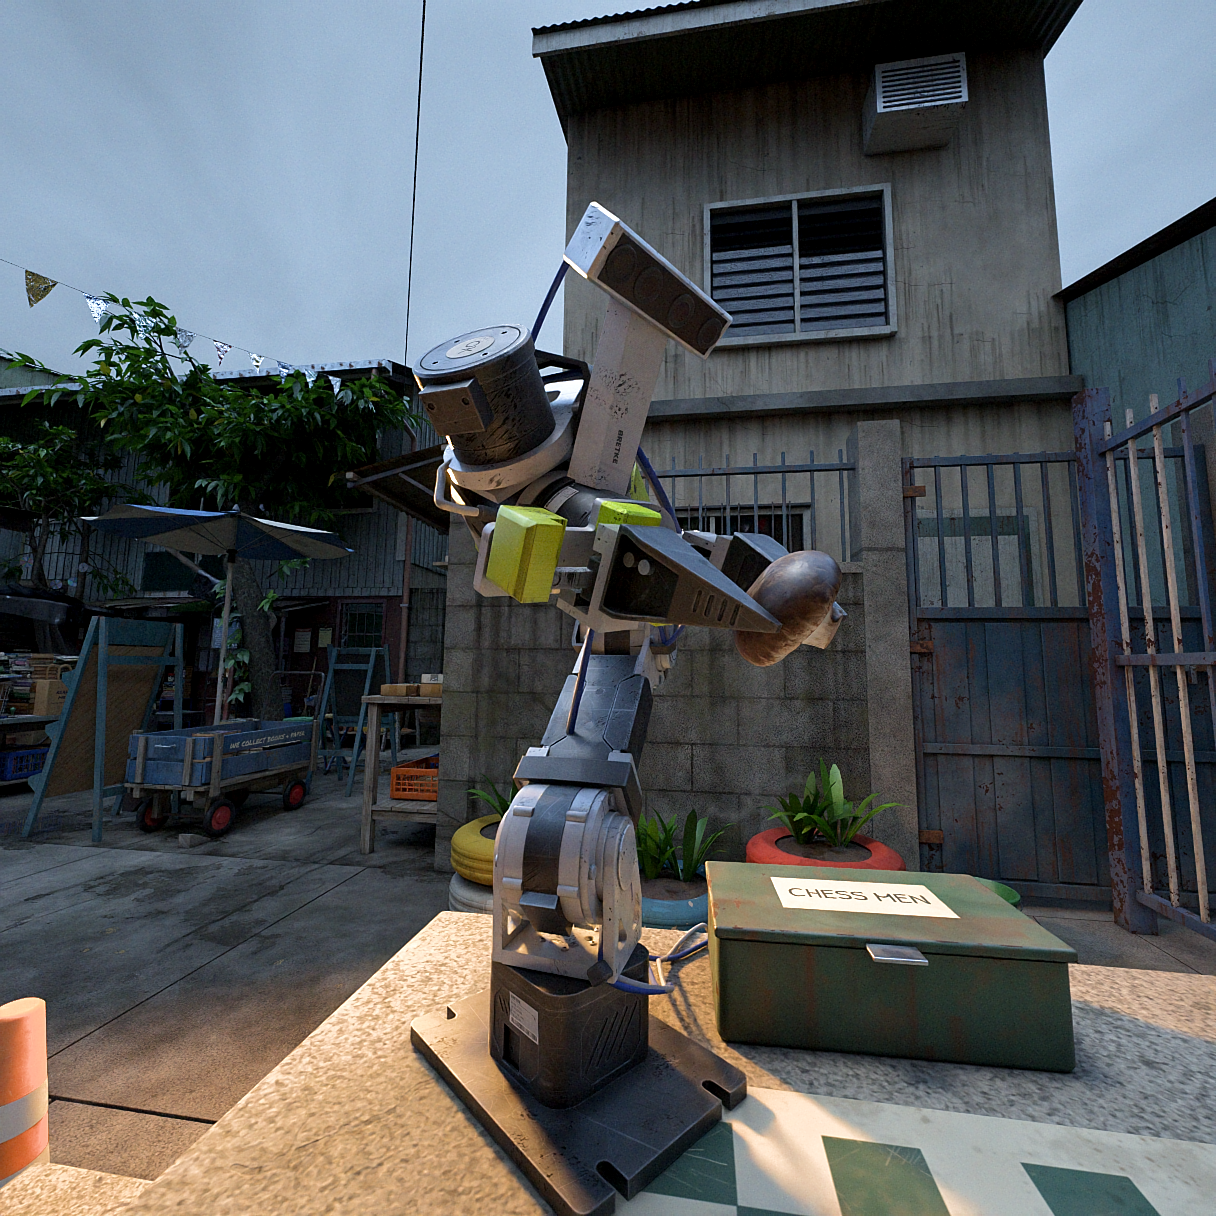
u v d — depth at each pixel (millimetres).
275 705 5984
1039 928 379
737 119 4577
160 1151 1115
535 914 319
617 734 385
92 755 3349
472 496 314
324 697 4403
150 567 7754
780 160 4479
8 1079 789
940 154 4284
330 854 2872
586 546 239
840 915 395
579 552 238
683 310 268
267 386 7336
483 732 2686
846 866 1863
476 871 2026
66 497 7208
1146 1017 404
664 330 273
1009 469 3955
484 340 260
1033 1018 350
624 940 340
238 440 5703
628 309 261
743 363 4340
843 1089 331
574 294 4628
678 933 523
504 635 2724
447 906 2269
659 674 491
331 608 7302
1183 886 2228
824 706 2461
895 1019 359
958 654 2449
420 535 7607
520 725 2662
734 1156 284
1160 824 2269
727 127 4583
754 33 4162
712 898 423
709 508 4167
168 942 1948
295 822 3444
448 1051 345
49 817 3486
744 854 2444
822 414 4202
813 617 187
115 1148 1121
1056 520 3871
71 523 7568
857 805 2396
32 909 2194
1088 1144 294
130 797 3654
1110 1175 276
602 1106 303
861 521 2519
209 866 2681
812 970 368
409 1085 330
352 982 1717
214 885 2453
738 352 4356
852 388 4070
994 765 2379
